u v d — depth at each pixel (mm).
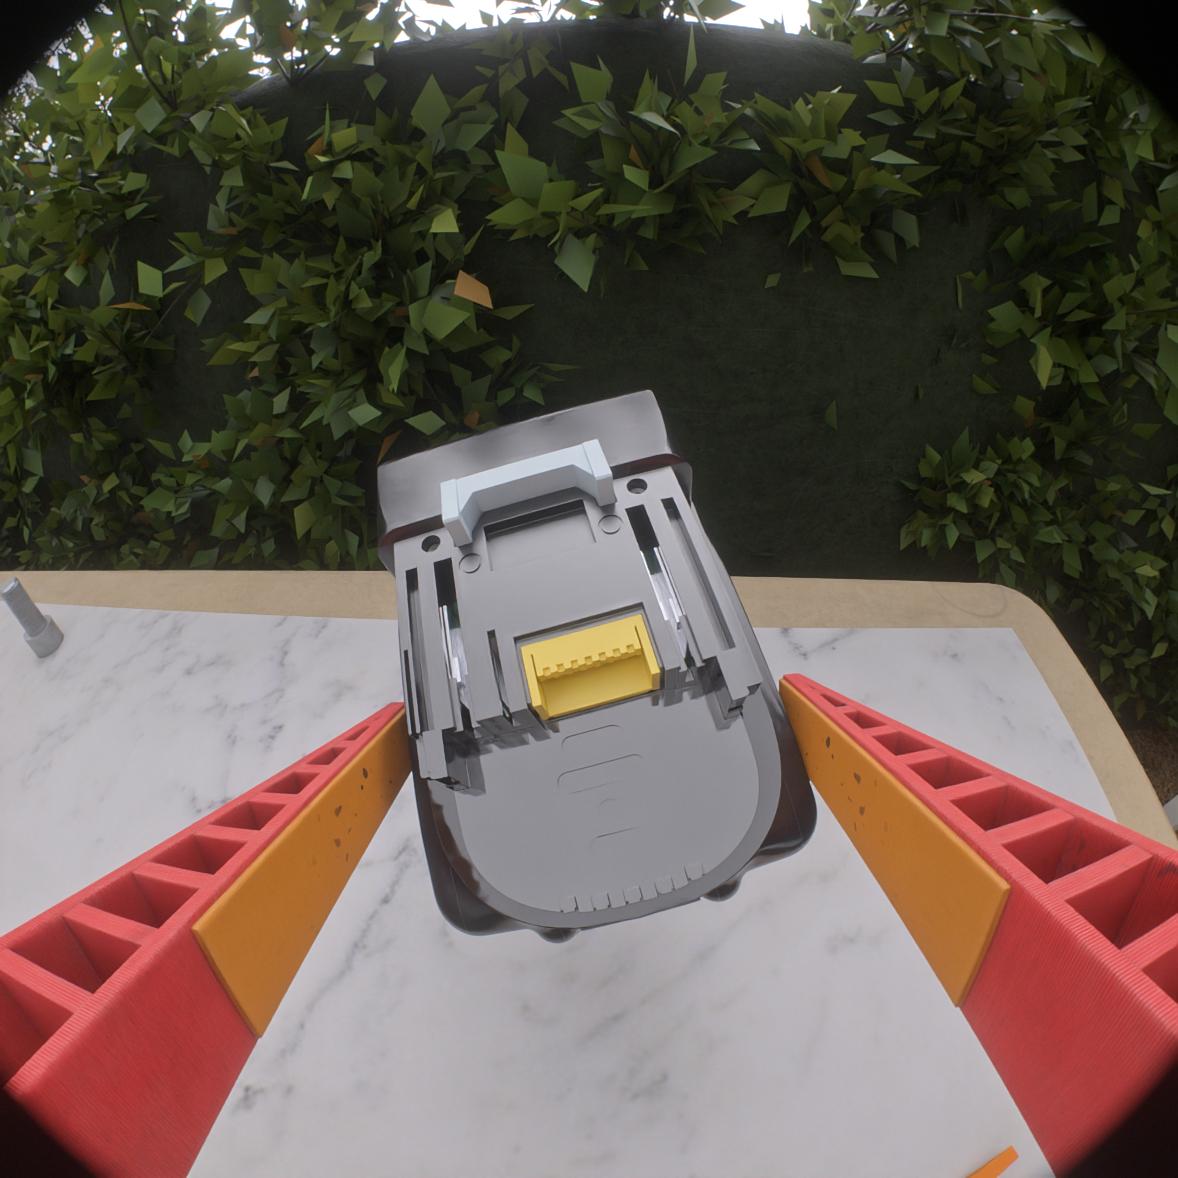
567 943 177
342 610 326
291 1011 149
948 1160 92
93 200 298
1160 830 168
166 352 476
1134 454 368
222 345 403
